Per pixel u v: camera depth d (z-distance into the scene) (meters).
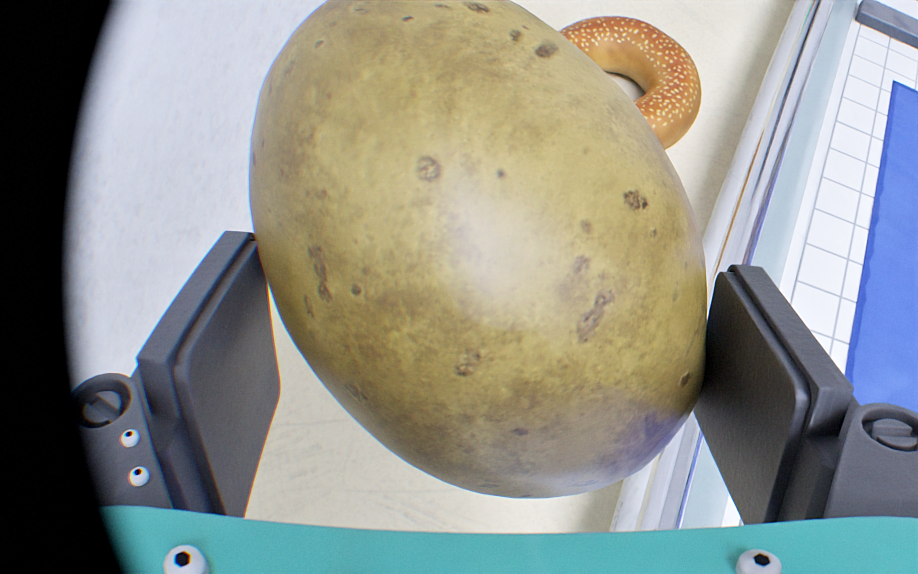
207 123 0.187
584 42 0.366
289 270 0.070
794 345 0.098
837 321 0.352
